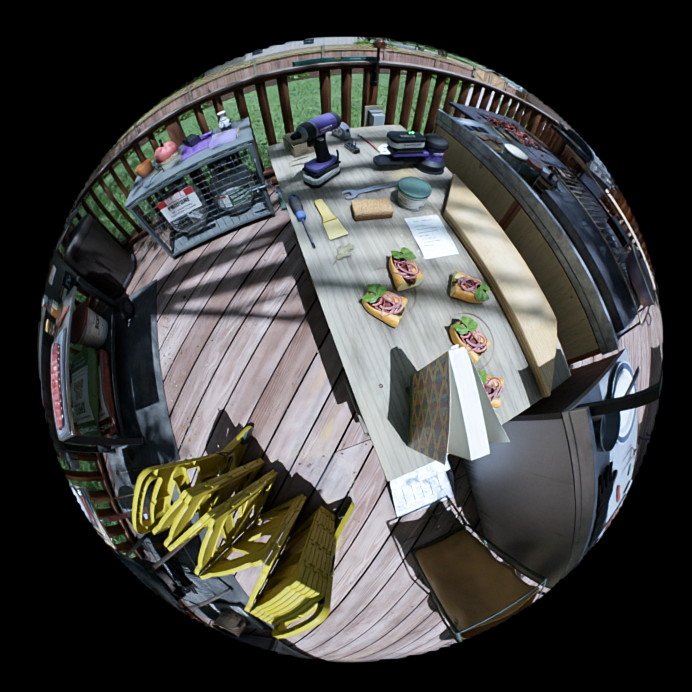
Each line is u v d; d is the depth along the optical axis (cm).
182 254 153.8
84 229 79.8
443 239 64.5
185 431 123.0
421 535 110.7
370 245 63.5
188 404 127.2
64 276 64.8
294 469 120.3
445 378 33.4
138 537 97.1
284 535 69.7
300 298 144.3
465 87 109.2
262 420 126.5
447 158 83.5
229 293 145.1
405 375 55.0
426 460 50.2
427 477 112.0
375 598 98.2
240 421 125.9
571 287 55.7
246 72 332.4
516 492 70.2
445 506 115.1
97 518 38.6
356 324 57.8
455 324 54.1
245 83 78.4
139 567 44.4
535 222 59.7
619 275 44.1
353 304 59.0
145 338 136.6
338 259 61.9
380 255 62.7
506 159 60.5
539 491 56.4
